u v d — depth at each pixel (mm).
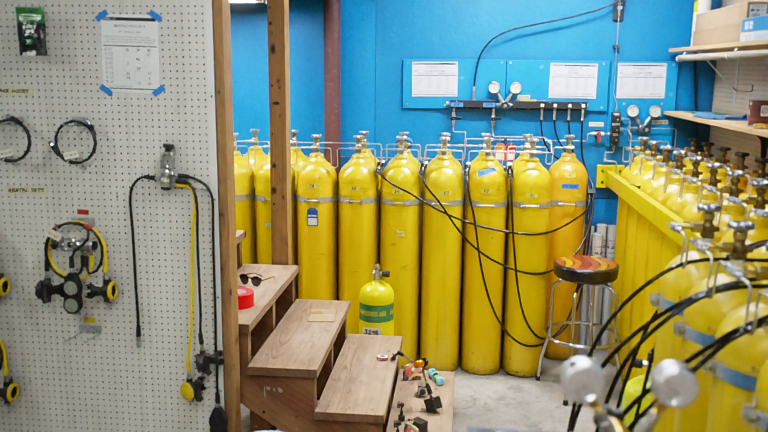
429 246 4340
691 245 2917
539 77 4624
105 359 3002
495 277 4329
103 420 3052
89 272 2846
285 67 3744
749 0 3979
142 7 2729
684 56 4049
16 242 2949
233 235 2911
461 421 3849
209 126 2784
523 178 4210
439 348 4423
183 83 2765
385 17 4673
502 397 4135
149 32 2742
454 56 4672
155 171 2837
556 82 4617
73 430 3074
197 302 2916
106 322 2972
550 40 4596
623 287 4293
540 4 4564
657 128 4582
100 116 2820
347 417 3050
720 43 3699
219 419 2962
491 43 4635
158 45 2747
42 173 2885
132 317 2956
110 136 2830
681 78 4558
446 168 4265
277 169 3841
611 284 4766
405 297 4397
